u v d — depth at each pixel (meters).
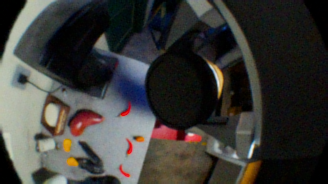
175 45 0.065
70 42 0.089
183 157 1.291
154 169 1.123
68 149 0.231
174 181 1.151
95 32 0.146
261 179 0.868
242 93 1.683
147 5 1.017
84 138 0.286
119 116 0.349
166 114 0.074
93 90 0.312
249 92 1.498
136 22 1.241
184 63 0.050
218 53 2.096
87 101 0.324
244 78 1.640
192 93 0.053
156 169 1.131
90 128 0.306
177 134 0.612
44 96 0.212
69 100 0.290
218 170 1.134
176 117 0.067
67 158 0.221
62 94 0.279
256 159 0.820
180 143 1.327
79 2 0.067
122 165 0.313
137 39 1.462
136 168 0.328
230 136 0.051
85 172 0.239
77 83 0.290
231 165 0.982
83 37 0.116
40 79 0.168
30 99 0.118
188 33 0.053
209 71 0.051
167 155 1.229
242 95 1.669
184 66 0.051
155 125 1.264
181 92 0.059
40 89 0.172
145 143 0.368
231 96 1.590
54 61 0.070
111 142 0.325
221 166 1.134
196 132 0.519
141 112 0.392
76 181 0.198
